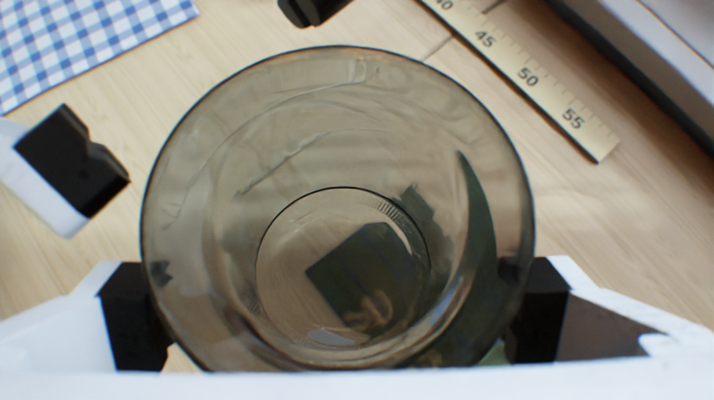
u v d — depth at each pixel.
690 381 0.052
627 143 0.397
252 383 0.054
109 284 0.090
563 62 0.419
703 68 0.362
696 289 0.361
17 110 0.407
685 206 0.381
